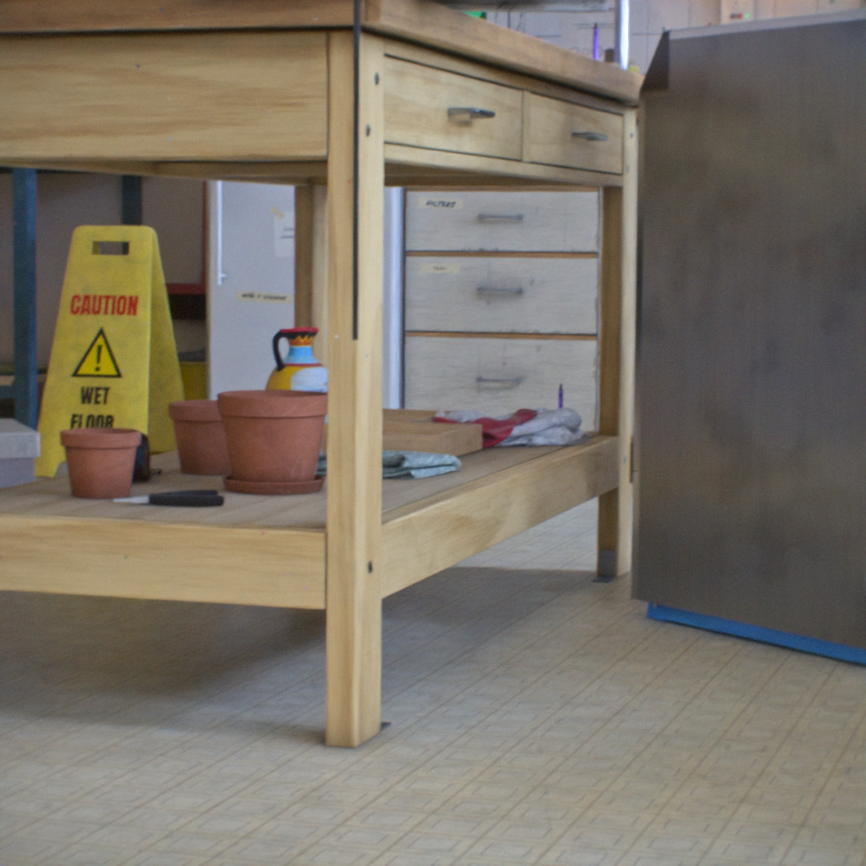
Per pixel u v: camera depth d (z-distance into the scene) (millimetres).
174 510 2741
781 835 2203
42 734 2624
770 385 3197
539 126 3269
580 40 5846
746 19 5694
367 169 2534
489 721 2714
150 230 5482
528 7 2686
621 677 2994
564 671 3032
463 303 5386
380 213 2583
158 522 2632
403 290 5450
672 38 3346
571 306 5308
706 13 5744
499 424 3625
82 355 5454
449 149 2843
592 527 4557
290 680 2956
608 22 5820
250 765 2478
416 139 2710
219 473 3143
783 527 3186
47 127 2616
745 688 2926
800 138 3126
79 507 2764
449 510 2885
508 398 5371
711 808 2306
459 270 5383
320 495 2913
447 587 3757
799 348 3144
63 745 2569
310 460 2941
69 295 5493
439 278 5399
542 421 3637
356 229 2332
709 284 3298
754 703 2832
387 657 3124
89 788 2369
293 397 2898
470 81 2922
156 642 3226
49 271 6358
